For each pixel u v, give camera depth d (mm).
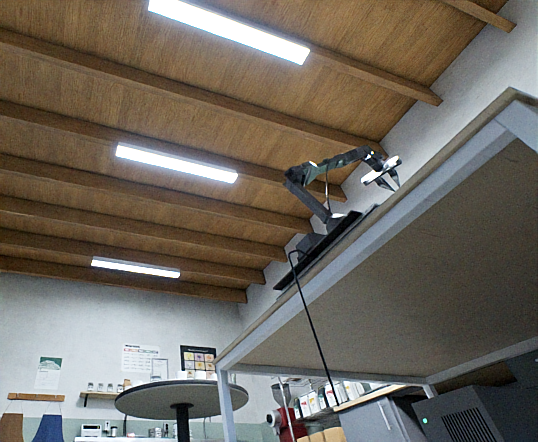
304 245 975
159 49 2706
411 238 831
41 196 3888
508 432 955
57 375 4262
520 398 1055
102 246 4584
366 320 1190
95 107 3069
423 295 1062
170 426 4293
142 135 3308
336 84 2984
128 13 2504
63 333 4623
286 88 2996
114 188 3596
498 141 572
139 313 5178
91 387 4138
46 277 4765
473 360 1561
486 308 1150
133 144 3164
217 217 4274
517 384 2106
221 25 2312
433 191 659
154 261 4699
